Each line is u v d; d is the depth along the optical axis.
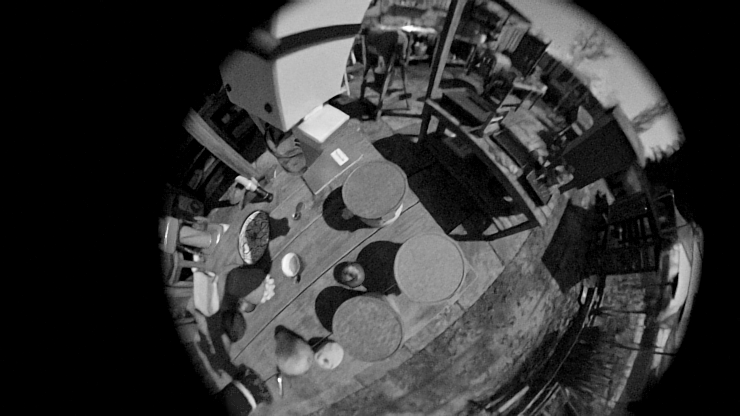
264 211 0.320
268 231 0.308
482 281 1.263
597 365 0.714
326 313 0.321
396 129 1.421
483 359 1.104
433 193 1.335
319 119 0.064
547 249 1.543
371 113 1.409
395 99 1.197
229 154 0.315
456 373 1.023
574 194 2.073
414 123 1.498
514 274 1.346
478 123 0.776
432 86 1.086
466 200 1.395
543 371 1.181
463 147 1.143
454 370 1.027
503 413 0.917
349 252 0.385
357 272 0.317
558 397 0.966
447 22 0.428
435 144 1.180
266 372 0.190
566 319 1.423
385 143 1.350
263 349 0.217
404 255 0.289
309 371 0.253
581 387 0.641
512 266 1.366
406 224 0.424
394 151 1.349
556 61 2.393
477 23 1.302
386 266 0.389
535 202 0.794
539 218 0.773
